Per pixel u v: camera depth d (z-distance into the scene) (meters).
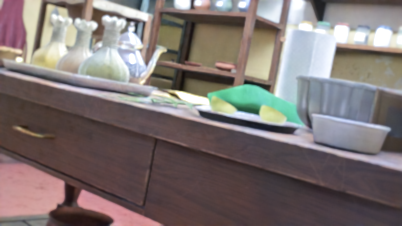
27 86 1.002
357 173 0.564
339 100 0.898
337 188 0.577
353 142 0.639
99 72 1.065
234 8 4.040
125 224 2.998
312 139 0.749
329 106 0.909
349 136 0.639
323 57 1.304
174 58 4.408
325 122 0.654
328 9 3.519
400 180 0.534
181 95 1.441
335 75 3.443
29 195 3.238
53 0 1.894
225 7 3.673
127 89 1.089
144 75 1.452
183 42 4.329
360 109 0.882
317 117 0.665
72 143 0.991
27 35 3.989
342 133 0.641
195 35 4.277
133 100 0.885
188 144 0.724
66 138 1.005
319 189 0.657
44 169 1.046
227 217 0.745
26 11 3.951
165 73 4.461
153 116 0.773
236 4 4.030
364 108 0.883
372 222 0.610
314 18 3.582
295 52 1.312
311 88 0.939
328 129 0.651
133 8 4.700
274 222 0.695
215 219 0.758
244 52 3.413
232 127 0.686
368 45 3.094
